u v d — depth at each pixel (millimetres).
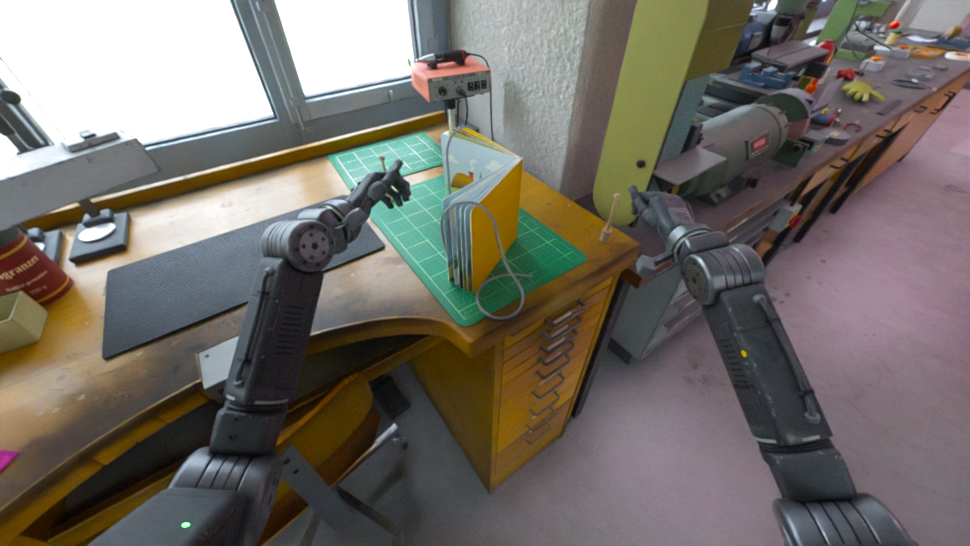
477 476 1333
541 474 1337
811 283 2031
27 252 611
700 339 1763
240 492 354
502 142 1189
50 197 522
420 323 629
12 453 464
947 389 1570
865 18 2985
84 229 780
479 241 599
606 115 985
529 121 1044
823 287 2008
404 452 1395
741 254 448
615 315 1046
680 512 1249
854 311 1885
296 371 461
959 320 1839
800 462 377
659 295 1341
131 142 580
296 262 448
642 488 1302
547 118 982
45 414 503
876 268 2115
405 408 1506
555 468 1351
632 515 1244
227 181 953
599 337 1122
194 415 674
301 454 616
